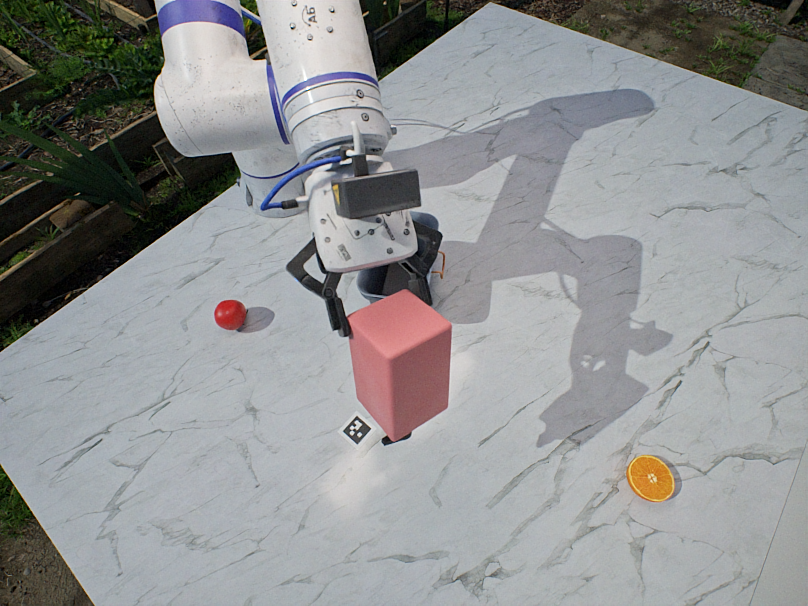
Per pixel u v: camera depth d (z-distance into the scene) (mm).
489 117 1257
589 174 1124
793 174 1103
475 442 780
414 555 691
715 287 935
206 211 1095
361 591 669
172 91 504
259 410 822
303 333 906
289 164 990
